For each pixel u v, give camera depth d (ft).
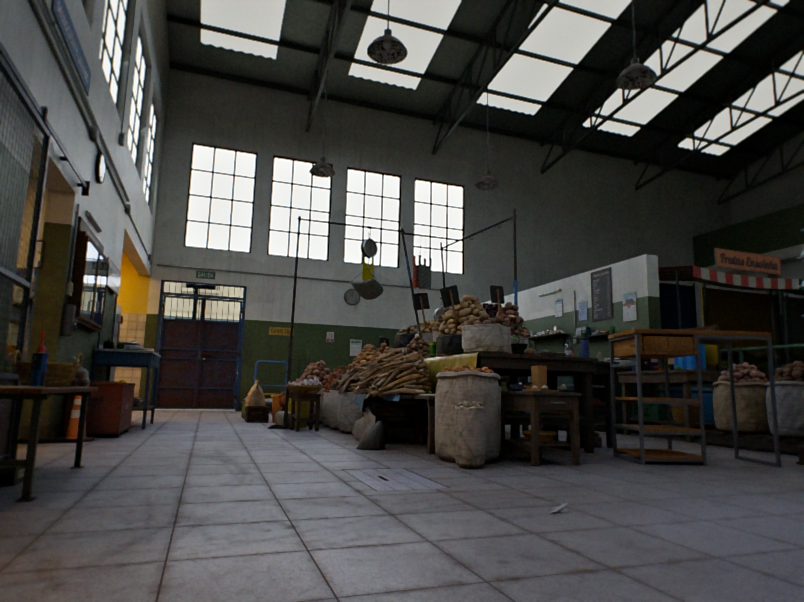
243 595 4.277
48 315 14.838
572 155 47.298
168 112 36.353
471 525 6.674
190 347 34.974
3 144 10.192
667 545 5.984
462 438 11.589
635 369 22.362
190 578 4.625
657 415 21.213
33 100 10.956
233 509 7.242
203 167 36.954
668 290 32.426
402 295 40.241
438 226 42.288
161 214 35.352
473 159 43.865
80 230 16.005
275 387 36.314
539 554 5.542
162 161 35.809
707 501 8.549
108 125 19.088
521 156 45.479
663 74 33.698
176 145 36.243
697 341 13.425
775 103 37.168
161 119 34.260
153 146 33.742
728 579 4.914
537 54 37.065
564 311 29.941
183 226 35.710
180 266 35.232
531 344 32.284
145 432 18.383
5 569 4.741
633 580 4.830
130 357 19.806
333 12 32.699
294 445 15.366
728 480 10.754
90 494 7.999
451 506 7.744
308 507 7.467
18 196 10.584
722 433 17.980
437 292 41.229
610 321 26.426
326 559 5.222
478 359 14.421
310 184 39.331
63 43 12.909
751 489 9.761
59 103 13.375
